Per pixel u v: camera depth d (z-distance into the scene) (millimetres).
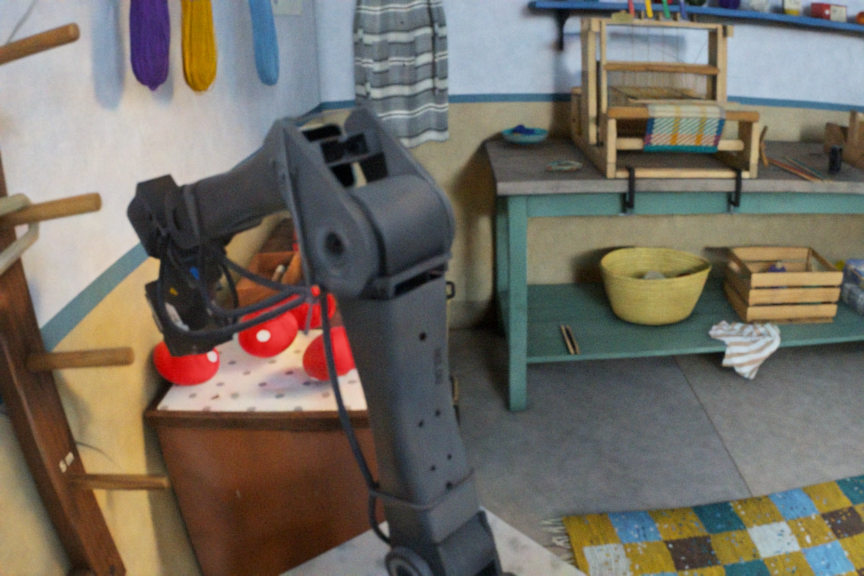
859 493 1659
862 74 2396
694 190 1917
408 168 459
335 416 944
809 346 2515
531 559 662
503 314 2483
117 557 758
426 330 459
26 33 641
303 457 994
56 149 733
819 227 2664
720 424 2085
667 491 1805
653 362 2495
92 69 811
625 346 2204
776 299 2240
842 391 2182
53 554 664
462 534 509
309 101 2283
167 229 626
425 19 2332
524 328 2131
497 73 2453
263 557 1081
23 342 608
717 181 1905
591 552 1604
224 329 478
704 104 1893
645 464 1931
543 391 2355
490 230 2691
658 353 2169
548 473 1930
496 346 2685
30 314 624
